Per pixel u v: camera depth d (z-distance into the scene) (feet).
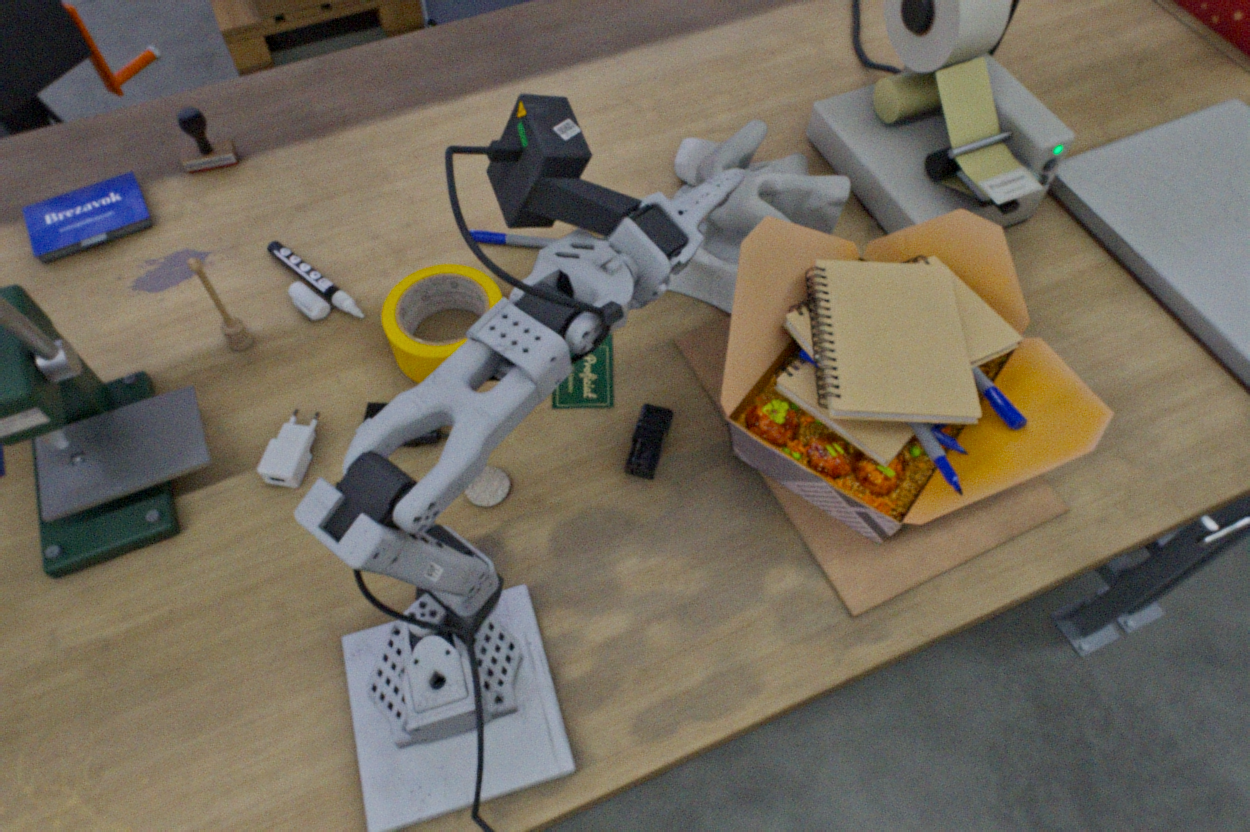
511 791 1.959
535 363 1.541
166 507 2.318
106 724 2.074
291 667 2.144
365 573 2.275
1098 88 3.306
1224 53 3.427
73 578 2.273
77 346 2.682
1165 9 3.588
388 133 3.198
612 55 3.436
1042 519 2.327
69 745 2.049
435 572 1.611
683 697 2.098
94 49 4.509
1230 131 3.061
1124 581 4.650
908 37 2.708
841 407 2.061
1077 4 3.595
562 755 1.994
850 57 3.418
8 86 4.125
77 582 2.267
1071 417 2.063
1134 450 2.456
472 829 1.946
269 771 2.015
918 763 4.803
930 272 2.319
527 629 2.153
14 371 1.984
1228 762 4.794
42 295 2.793
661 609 2.217
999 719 4.926
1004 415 2.129
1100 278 2.798
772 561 2.284
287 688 2.117
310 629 2.195
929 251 2.441
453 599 1.843
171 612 2.222
